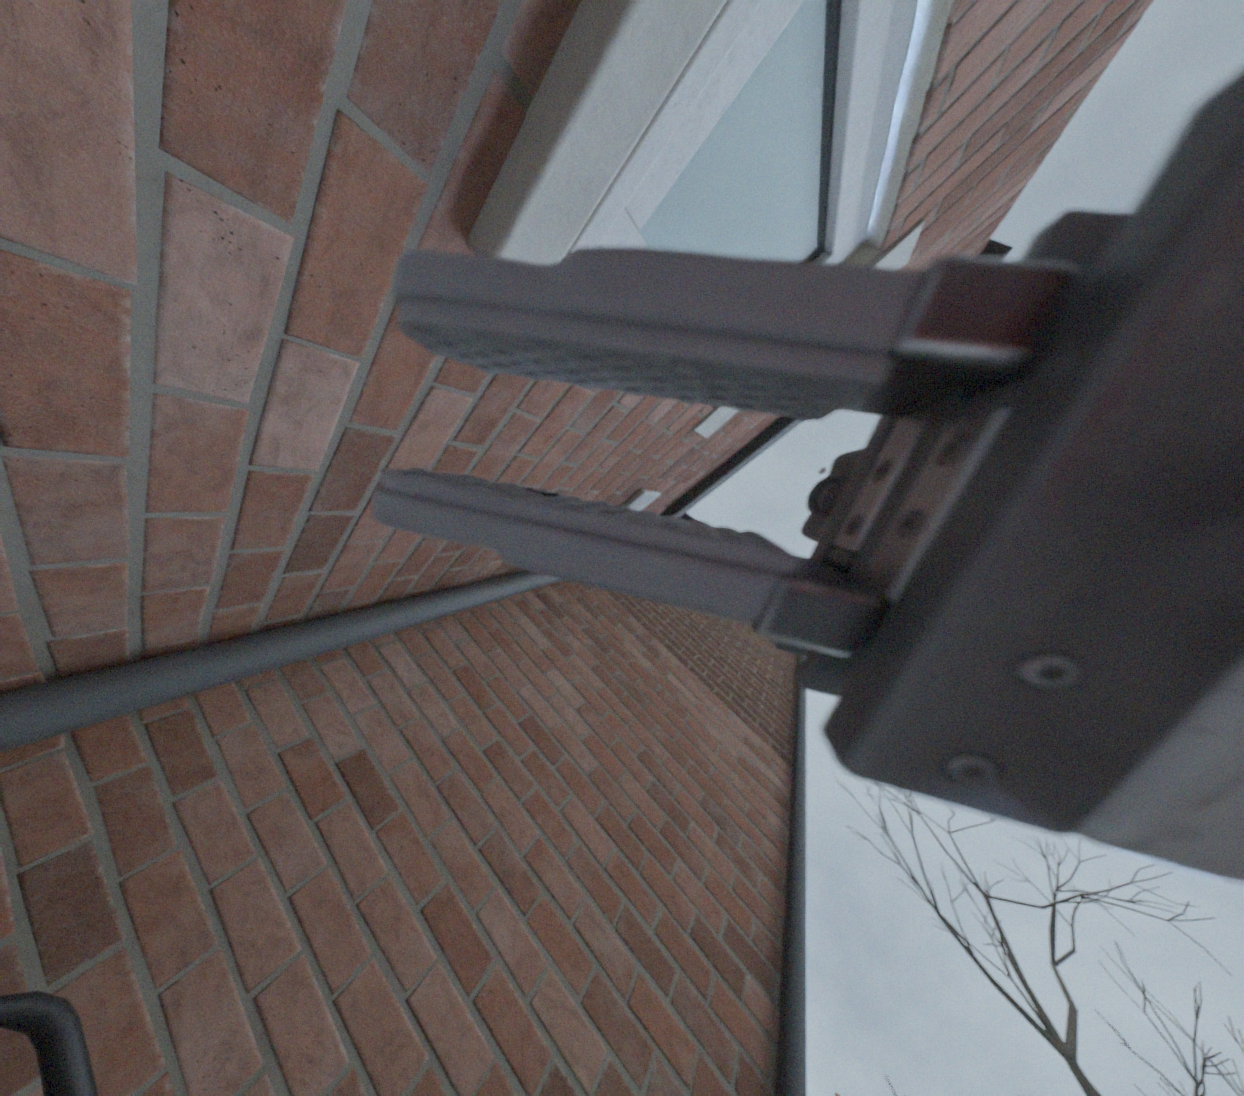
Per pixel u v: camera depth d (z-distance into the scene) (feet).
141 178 0.736
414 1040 2.009
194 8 0.622
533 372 0.168
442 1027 2.091
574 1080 2.205
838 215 2.257
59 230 0.731
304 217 0.910
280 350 1.122
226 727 2.603
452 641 4.267
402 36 0.762
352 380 1.327
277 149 0.796
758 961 3.309
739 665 7.832
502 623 4.941
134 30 0.613
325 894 2.244
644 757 4.446
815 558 0.188
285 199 0.864
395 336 1.274
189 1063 1.646
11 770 1.991
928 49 1.556
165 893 1.950
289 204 0.874
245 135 0.758
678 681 6.118
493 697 3.970
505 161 1.027
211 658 2.050
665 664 6.308
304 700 2.997
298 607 2.439
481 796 3.147
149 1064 1.600
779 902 3.890
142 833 2.062
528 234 1.096
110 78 0.632
